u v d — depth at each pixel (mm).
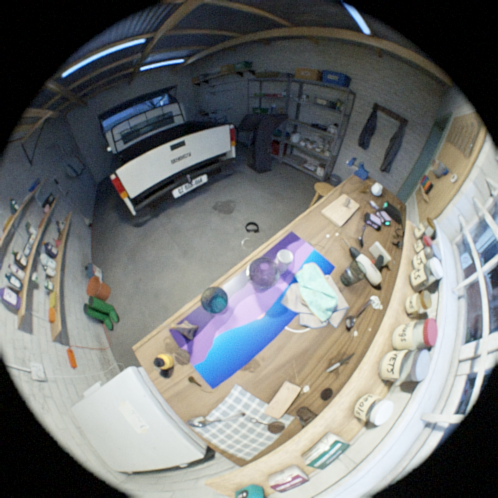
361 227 710
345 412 166
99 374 616
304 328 462
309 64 1025
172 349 414
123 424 209
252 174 2550
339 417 162
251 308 500
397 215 722
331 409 178
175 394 328
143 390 348
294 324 470
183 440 243
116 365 918
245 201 2128
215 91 2719
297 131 2375
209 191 2275
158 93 2433
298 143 2343
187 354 406
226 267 1582
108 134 1258
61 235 859
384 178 1690
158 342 422
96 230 1934
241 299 516
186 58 1348
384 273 560
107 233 1875
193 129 2032
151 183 1421
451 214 241
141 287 1431
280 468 92
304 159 2675
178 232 1832
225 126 1511
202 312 488
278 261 493
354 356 390
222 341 440
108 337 1077
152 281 1476
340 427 144
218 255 1656
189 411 299
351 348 408
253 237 1785
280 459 112
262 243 1742
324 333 448
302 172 2669
